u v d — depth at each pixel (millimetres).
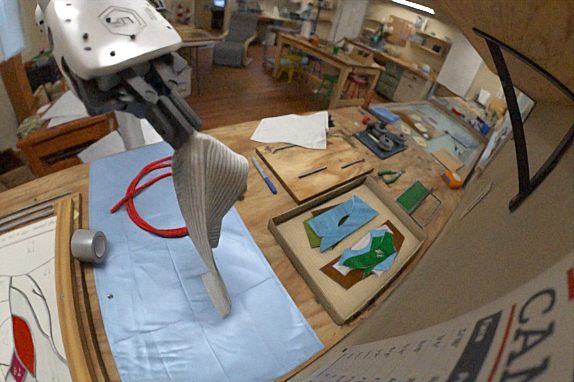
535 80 156
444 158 907
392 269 430
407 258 438
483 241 191
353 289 389
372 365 142
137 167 524
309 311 351
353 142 788
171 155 578
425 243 498
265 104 2793
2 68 713
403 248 475
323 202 545
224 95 2819
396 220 538
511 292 73
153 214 437
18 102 955
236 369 261
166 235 397
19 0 906
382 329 231
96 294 288
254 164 601
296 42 2874
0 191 724
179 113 156
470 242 234
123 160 531
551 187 101
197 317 312
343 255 433
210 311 324
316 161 633
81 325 225
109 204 427
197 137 169
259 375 259
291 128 775
